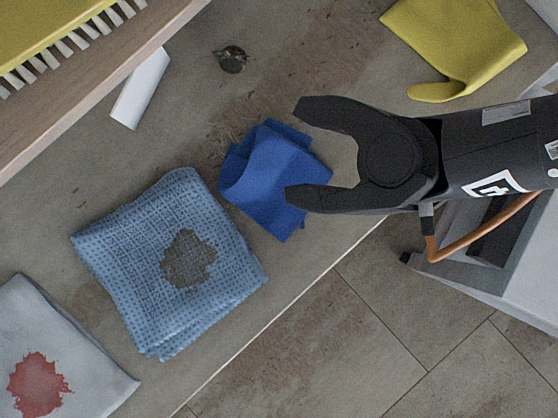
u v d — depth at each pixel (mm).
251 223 844
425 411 1690
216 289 817
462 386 1692
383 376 1692
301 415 1689
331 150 847
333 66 851
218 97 849
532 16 853
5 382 832
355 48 851
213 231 821
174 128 848
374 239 1703
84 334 839
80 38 416
